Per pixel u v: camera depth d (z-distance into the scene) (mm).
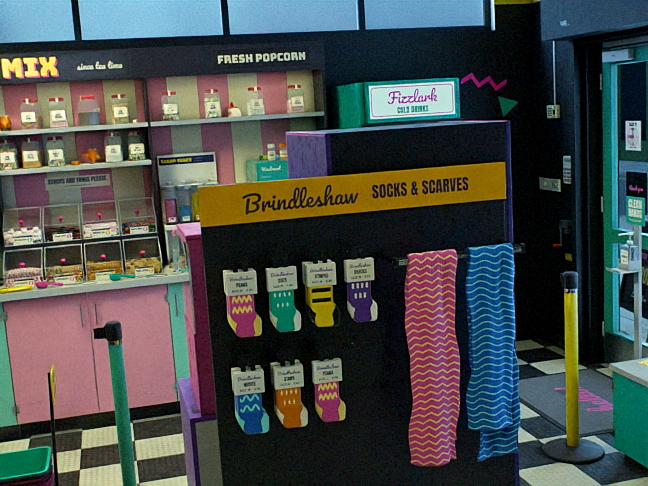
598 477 3996
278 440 2645
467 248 2546
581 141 5513
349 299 2501
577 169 5534
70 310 4898
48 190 5295
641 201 4120
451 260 2510
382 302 2674
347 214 2603
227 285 2395
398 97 5119
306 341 2624
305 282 2496
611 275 5487
